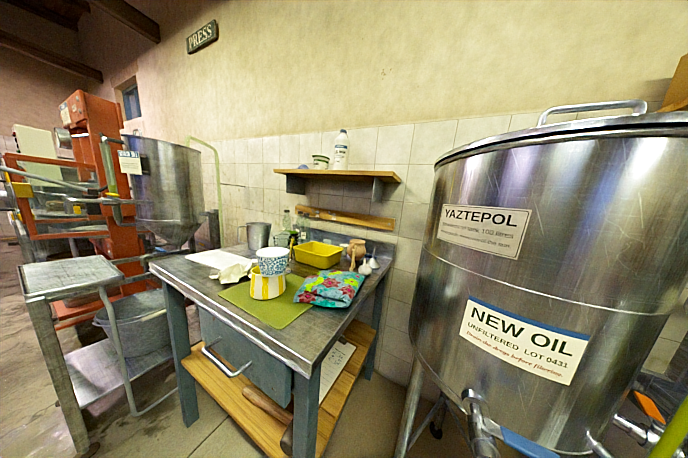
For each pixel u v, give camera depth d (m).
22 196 0.758
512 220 0.283
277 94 1.151
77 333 1.158
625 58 0.528
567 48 0.576
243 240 1.554
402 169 0.863
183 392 0.725
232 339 0.409
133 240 1.076
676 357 0.411
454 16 0.693
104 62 2.444
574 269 0.247
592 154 0.225
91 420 0.756
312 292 0.477
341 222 1.067
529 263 0.273
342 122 0.970
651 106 0.519
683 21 0.477
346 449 0.753
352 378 0.698
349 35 0.888
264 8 1.098
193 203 0.895
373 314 0.972
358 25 0.862
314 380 0.360
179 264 0.612
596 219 0.231
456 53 0.707
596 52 0.551
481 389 0.333
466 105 0.716
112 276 0.701
